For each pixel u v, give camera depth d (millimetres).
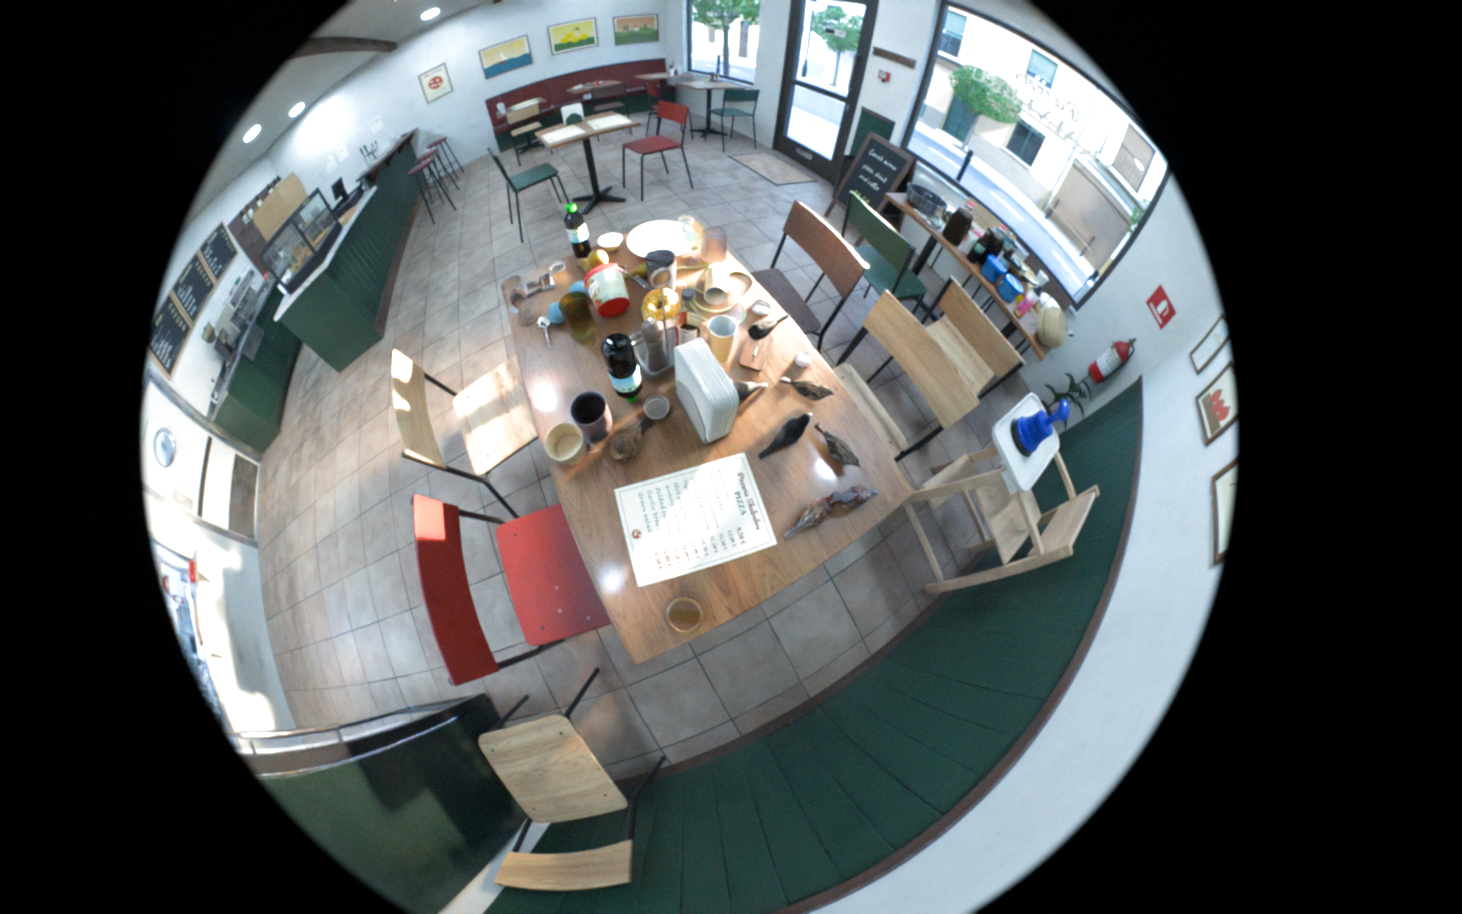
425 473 1480
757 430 753
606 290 801
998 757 250
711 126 3441
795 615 1242
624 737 1026
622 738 1024
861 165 1832
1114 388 918
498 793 644
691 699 1106
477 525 1383
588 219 2331
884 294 895
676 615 518
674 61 3215
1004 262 993
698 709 1087
